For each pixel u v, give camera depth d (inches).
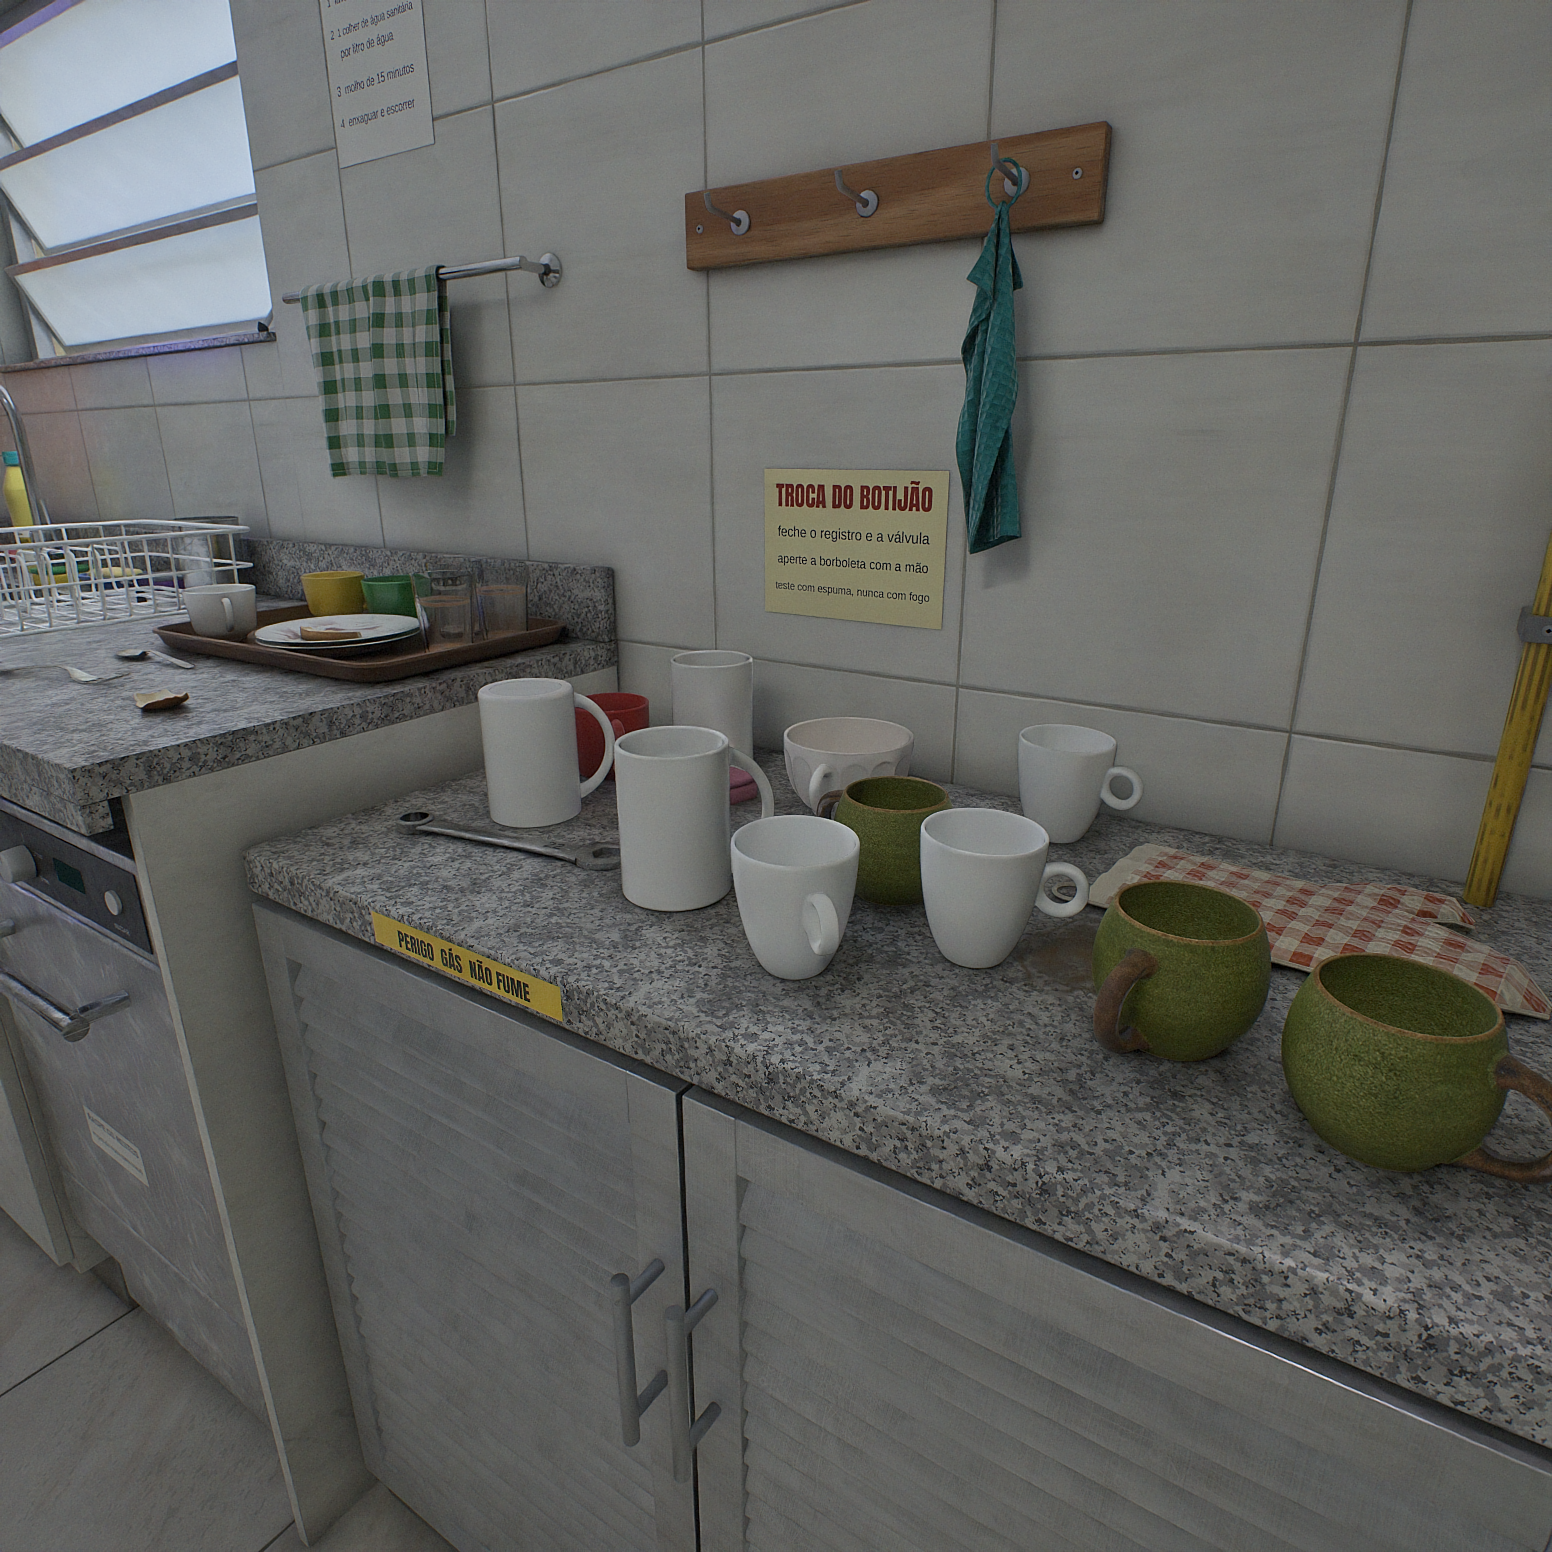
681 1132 23.48
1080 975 24.56
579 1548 32.62
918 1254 20.04
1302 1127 19.04
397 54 44.72
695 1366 25.53
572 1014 24.66
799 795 34.76
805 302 36.94
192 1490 42.65
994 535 33.57
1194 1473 17.94
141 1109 37.55
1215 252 29.17
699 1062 22.47
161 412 64.39
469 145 43.88
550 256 42.80
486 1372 32.60
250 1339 37.10
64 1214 48.03
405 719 37.51
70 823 29.23
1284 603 30.71
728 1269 23.64
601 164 40.29
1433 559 28.23
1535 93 24.34
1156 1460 18.27
